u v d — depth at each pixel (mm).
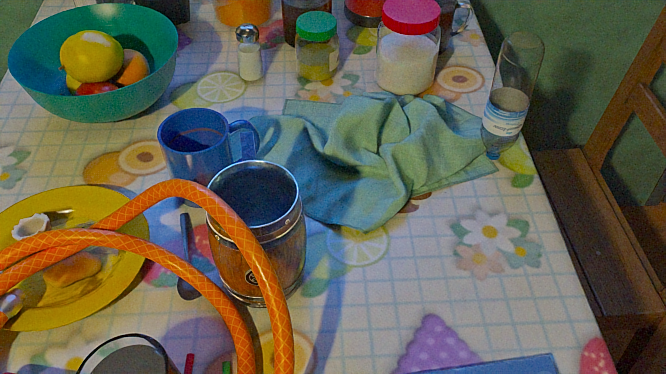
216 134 745
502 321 635
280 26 1019
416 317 638
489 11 1274
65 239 626
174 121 721
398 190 727
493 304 649
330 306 647
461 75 926
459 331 626
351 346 614
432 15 818
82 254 665
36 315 622
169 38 872
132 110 798
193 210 739
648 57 1071
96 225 646
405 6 834
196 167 686
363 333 625
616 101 1160
